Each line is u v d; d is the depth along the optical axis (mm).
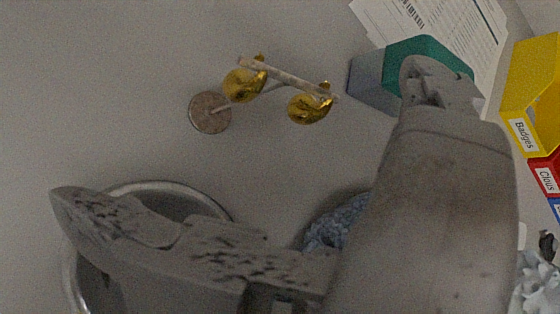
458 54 429
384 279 68
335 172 306
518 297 142
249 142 267
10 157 185
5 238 179
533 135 471
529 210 517
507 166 83
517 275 146
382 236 75
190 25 251
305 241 269
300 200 285
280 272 88
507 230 69
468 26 454
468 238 69
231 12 269
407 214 76
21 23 193
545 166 503
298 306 89
